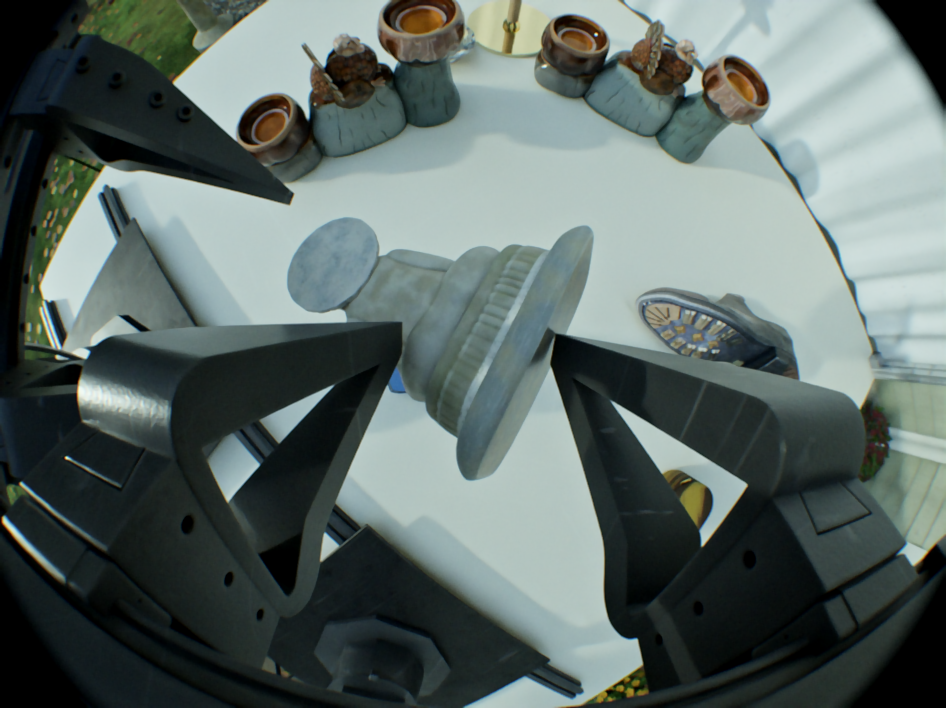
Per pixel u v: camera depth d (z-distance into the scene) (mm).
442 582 451
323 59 427
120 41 1087
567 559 456
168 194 423
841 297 466
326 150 410
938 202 199
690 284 453
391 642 405
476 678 420
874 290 418
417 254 119
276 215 432
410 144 436
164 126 55
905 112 174
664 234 450
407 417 444
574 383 85
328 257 121
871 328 458
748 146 452
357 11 426
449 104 407
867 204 336
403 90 363
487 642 419
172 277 428
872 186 304
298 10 421
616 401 64
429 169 438
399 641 405
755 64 346
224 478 437
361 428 78
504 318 93
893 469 911
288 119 348
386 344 90
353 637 403
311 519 56
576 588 458
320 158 424
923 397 748
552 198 444
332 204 435
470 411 83
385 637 405
